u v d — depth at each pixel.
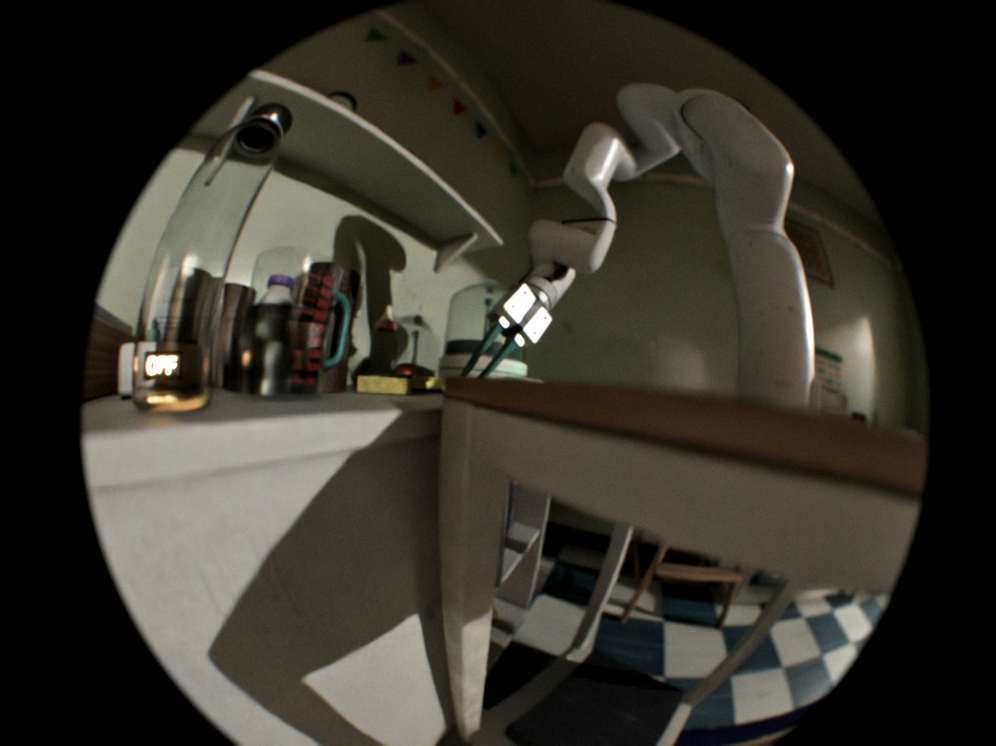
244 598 0.056
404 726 0.144
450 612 0.183
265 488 0.081
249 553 0.067
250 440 0.068
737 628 0.484
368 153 0.277
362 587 0.135
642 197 1.016
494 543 0.179
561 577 1.052
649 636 0.620
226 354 0.190
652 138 0.209
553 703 0.286
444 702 0.241
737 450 0.050
